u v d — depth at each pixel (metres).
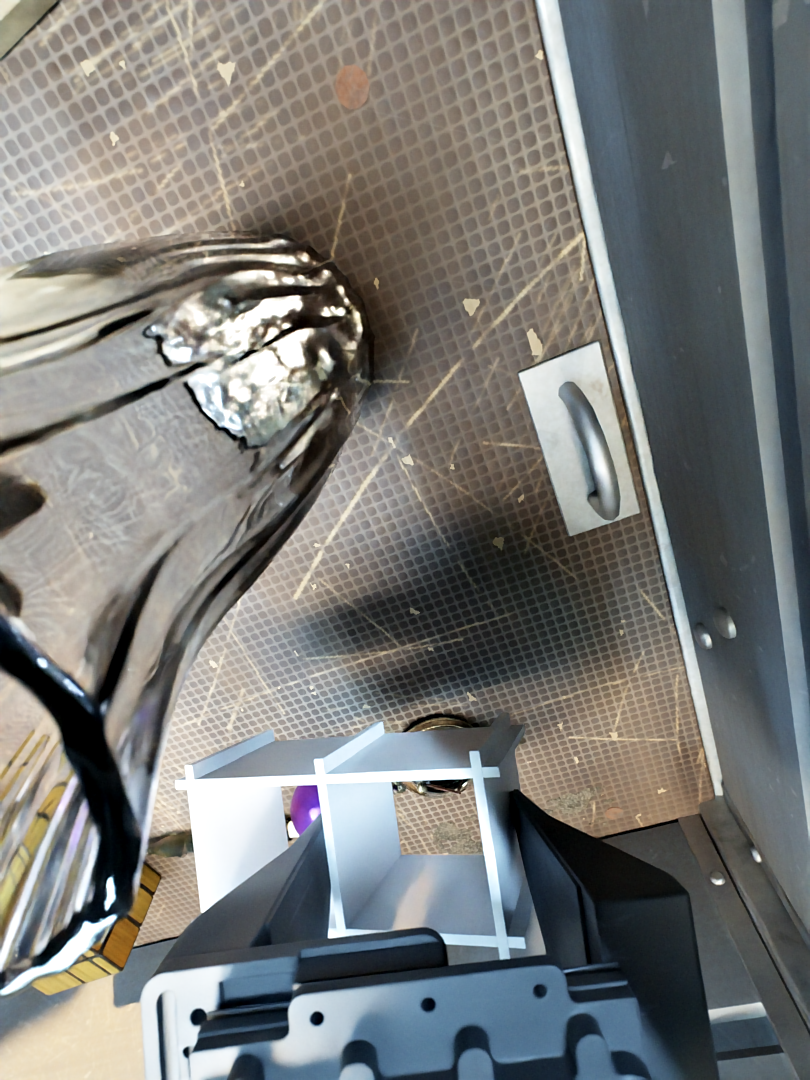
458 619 0.281
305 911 0.157
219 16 0.176
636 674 0.297
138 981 0.402
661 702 0.306
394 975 0.106
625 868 0.135
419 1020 0.104
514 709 0.309
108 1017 0.388
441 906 0.188
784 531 0.147
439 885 0.202
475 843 0.363
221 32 0.178
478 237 0.203
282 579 0.271
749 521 0.161
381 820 0.220
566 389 0.217
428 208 0.199
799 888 0.248
